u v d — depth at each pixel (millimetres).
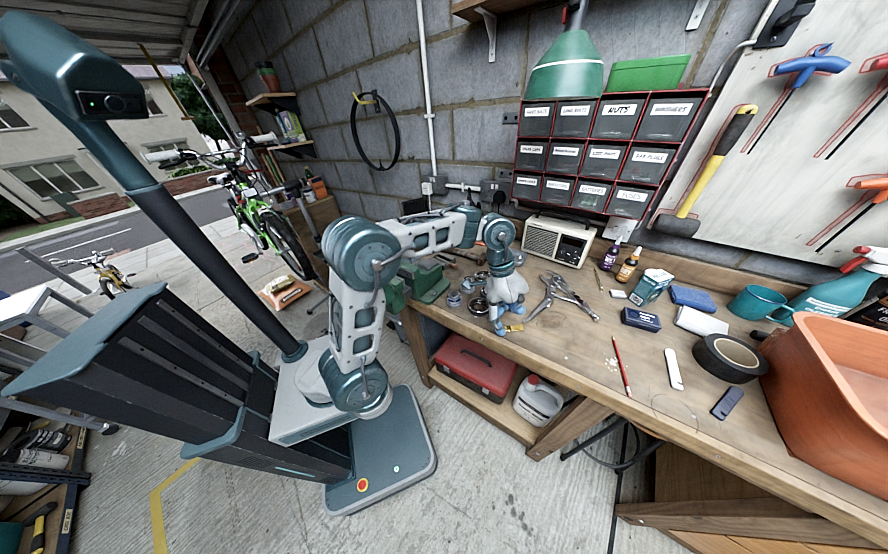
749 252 558
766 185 454
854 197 385
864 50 300
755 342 494
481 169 927
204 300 2308
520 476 993
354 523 897
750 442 344
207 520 908
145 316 312
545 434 808
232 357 465
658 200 626
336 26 894
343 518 911
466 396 1128
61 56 191
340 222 291
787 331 393
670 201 584
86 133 251
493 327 610
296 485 1011
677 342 517
